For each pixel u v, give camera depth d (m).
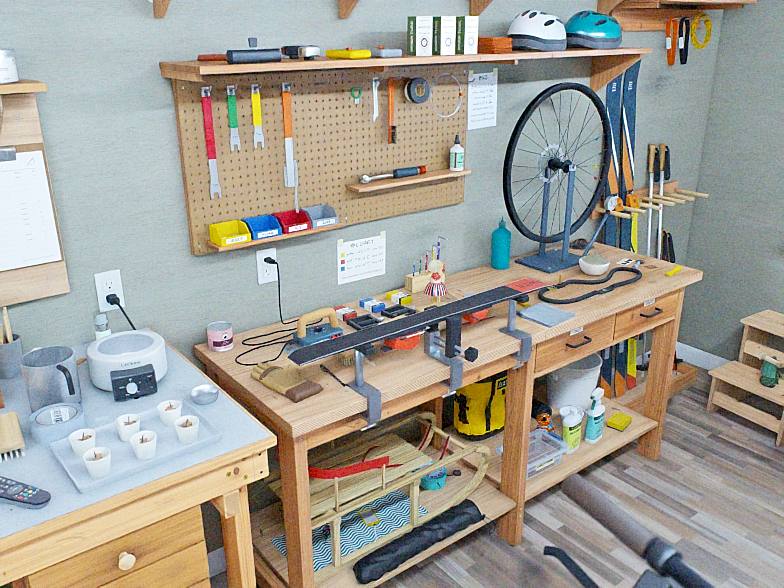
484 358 2.148
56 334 1.955
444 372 2.054
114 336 1.815
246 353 2.152
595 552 2.622
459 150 2.562
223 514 1.559
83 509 1.318
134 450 1.454
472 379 2.223
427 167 2.574
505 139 2.819
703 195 3.531
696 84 3.540
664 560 0.750
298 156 2.233
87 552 1.391
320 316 2.142
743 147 3.573
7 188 1.738
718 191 3.727
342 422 1.934
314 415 1.808
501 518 2.674
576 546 2.653
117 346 1.827
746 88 3.496
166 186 2.027
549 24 2.616
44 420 1.571
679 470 3.100
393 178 2.471
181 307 2.163
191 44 1.957
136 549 1.458
